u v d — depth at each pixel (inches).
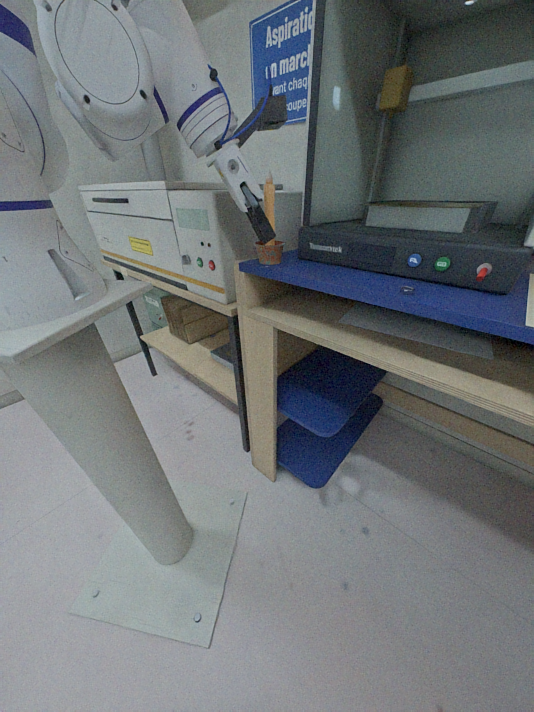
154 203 28.27
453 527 34.92
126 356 70.53
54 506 37.36
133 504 22.13
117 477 19.65
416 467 42.54
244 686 23.71
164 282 35.19
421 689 23.55
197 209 23.92
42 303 11.17
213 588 29.21
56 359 13.48
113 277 60.88
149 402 55.86
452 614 27.73
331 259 21.74
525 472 38.90
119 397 17.66
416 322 22.63
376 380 35.71
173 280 33.29
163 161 59.45
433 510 36.79
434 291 16.23
